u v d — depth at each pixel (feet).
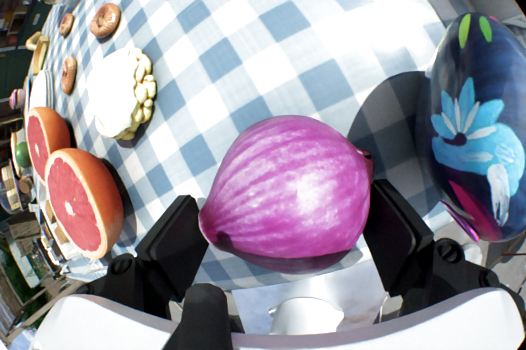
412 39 0.209
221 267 0.489
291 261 0.188
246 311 1.469
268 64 0.311
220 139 0.381
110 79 0.307
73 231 0.425
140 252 0.176
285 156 0.182
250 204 0.187
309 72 0.295
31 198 1.787
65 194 0.383
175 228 0.228
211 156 0.398
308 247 0.176
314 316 1.074
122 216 0.474
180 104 0.385
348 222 0.177
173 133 0.411
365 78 0.268
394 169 0.295
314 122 0.213
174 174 0.443
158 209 0.498
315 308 1.130
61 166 0.356
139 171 0.482
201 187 0.428
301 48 0.285
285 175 0.175
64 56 0.504
